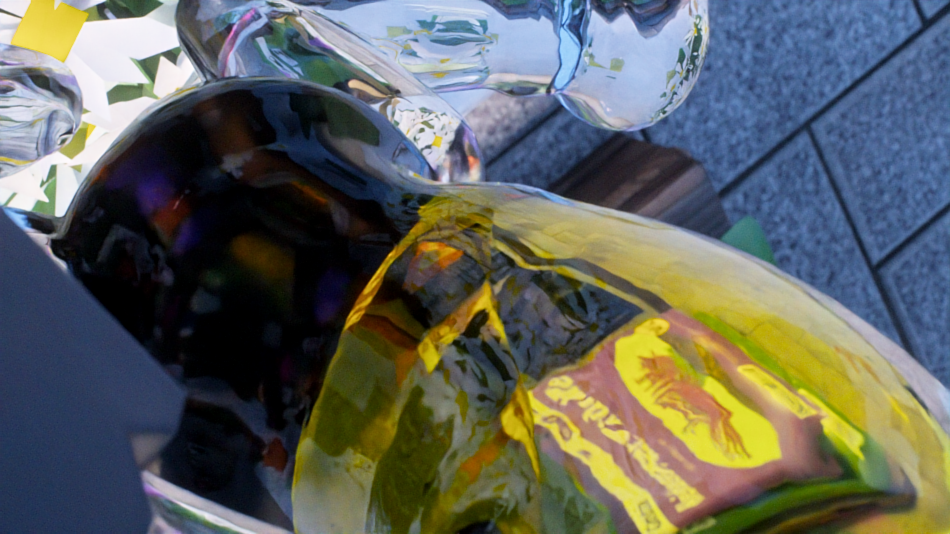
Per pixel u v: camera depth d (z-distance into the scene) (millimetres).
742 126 1382
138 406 60
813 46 1392
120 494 56
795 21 1385
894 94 1418
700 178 1230
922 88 1425
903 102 1421
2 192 216
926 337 1454
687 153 1251
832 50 1398
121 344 62
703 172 1230
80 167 209
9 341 56
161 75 200
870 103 1412
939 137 1435
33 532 51
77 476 55
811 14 1389
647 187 1236
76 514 53
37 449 54
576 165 1337
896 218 1431
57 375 57
